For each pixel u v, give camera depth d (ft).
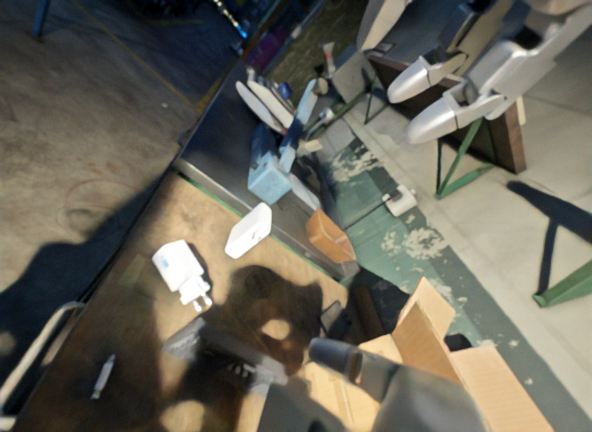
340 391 1.141
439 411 0.260
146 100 6.321
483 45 0.550
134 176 4.563
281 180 1.956
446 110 0.522
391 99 0.681
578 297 1.452
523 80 0.446
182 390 0.815
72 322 2.204
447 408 0.265
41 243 2.877
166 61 8.743
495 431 1.208
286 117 4.830
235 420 0.895
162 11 11.242
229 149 2.239
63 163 3.638
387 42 5.307
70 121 4.152
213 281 1.191
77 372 0.646
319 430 0.310
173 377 0.816
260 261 1.603
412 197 2.551
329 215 3.549
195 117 7.998
